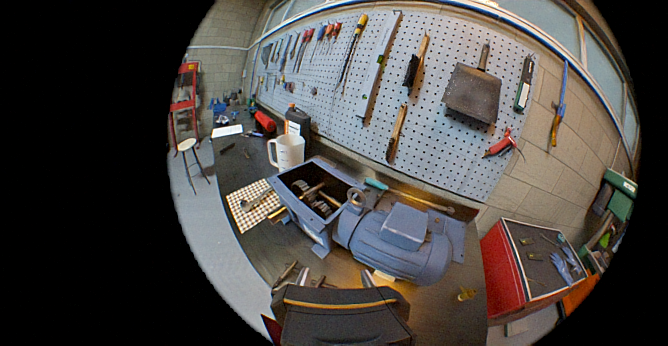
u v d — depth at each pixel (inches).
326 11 22.87
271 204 12.42
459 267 13.07
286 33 27.66
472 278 11.19
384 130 25.36
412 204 24.76
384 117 24.77
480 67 17.12
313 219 8.91
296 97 30.86
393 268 8.76
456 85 18.01
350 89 25.37
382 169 28.51
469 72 16.84
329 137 29.78
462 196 24.98
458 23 16.73
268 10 31.81
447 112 21.52
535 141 18.29
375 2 19.66
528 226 18.71
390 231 8.92
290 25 27.40
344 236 10.00
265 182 14.87
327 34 22.58
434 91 21.28
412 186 26.78
